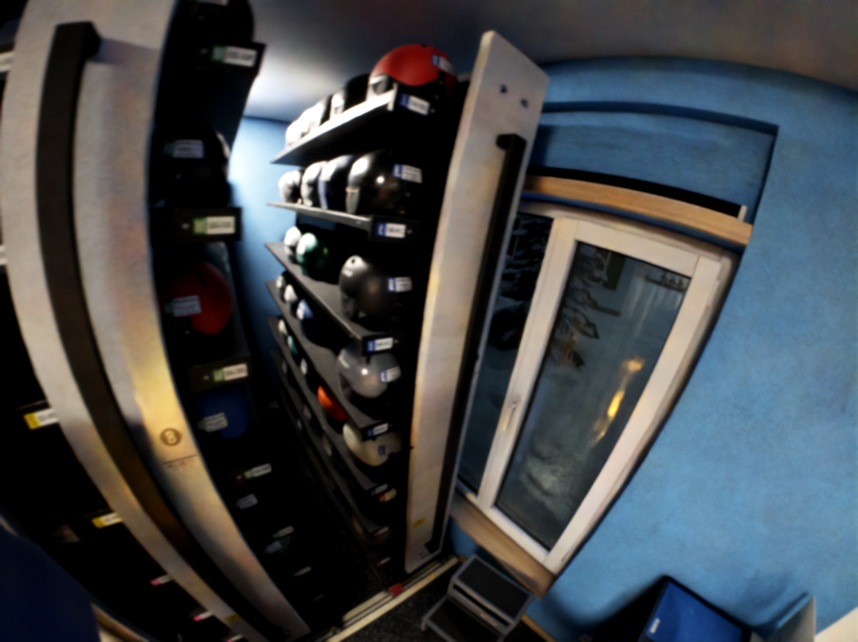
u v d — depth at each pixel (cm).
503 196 69.0
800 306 48.8
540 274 113.5
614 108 68.4
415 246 98.5
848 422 43.6
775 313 53.1
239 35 26.0
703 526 71.8
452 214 68.1
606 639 98.0
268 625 68.6
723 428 65.7
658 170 67.7
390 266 80.1
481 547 149.8
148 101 16.5
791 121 38.2
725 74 43.6
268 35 52.7
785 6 18.3
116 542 44.0
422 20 55.6
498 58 51.9
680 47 44.9
